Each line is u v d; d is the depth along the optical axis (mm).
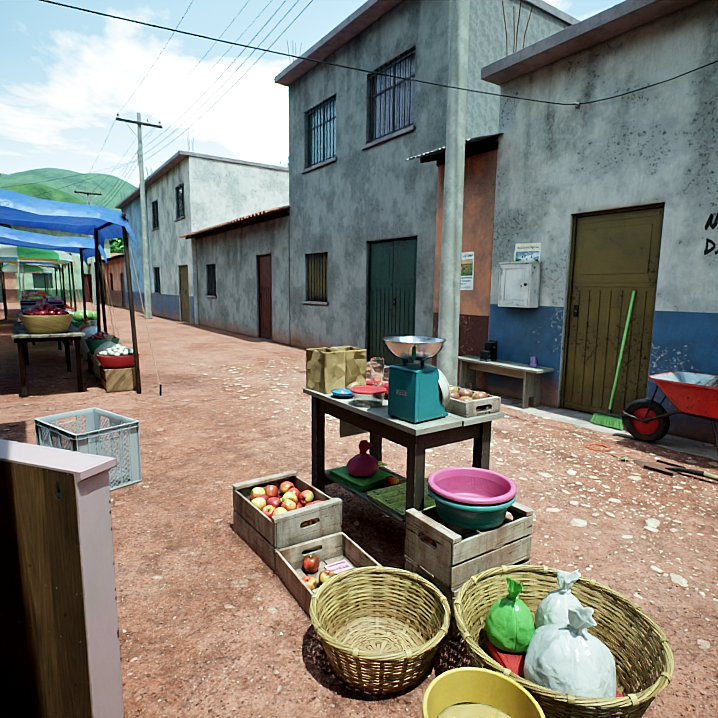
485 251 5976
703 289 4093
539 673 1391
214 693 1544
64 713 1375
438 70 6615
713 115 3951
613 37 4546
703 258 4079
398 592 1869
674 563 2313
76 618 1307
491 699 1301
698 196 4076
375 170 7913
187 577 2158
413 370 1985
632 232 4599
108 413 3380
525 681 1279
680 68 4120
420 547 1878
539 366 5388
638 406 4178
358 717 1464
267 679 1600
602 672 1345
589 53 4749
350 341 8874
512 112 5517
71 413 3382
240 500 2454
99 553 1320
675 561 2330
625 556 2372
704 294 4090
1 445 1431
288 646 1748
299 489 2680
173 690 1555
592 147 4790
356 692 1551
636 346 4646
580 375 5138
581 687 1311
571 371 5211
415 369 1988
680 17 4094
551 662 1371
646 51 4327
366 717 1465
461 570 1763
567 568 2261
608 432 4434
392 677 1495
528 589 1800
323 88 9033
